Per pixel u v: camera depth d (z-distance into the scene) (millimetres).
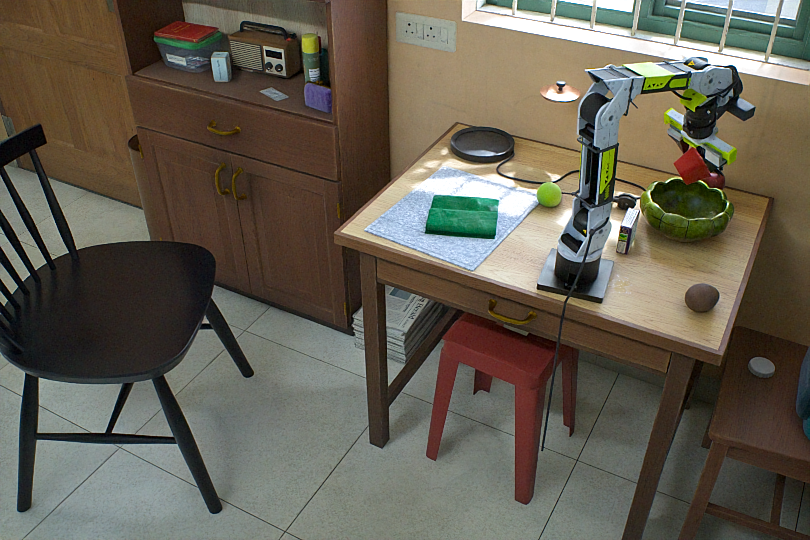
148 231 3090
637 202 1979
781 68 1899
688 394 2276
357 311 2611
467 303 1836
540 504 2159
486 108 2284
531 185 2048
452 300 1855
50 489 2206
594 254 1659
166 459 2292
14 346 1867
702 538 2064
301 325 2765
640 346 1659
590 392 2495
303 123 2237
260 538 2079
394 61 2350
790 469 1755
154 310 2027
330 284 2567
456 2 2149
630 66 1498
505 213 1934
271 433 2371
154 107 2510
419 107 2396
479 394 2493
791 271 2092
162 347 1906
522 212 1937
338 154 2255
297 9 2395
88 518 2129
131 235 3220
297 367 2597
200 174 2578
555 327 1745
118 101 3078
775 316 2187
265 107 2311
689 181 1772
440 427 2199
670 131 1739
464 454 2301
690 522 1970
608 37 2062
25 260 2082
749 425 1796
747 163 1994
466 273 1750
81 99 3187
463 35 2193
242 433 2371
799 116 1869
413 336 2603
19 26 3128
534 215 1934
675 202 1923
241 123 2358
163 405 1962
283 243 2561
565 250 1671
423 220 1912
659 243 1836
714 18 2010
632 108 2067
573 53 2065
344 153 2279
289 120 2257
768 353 1987
